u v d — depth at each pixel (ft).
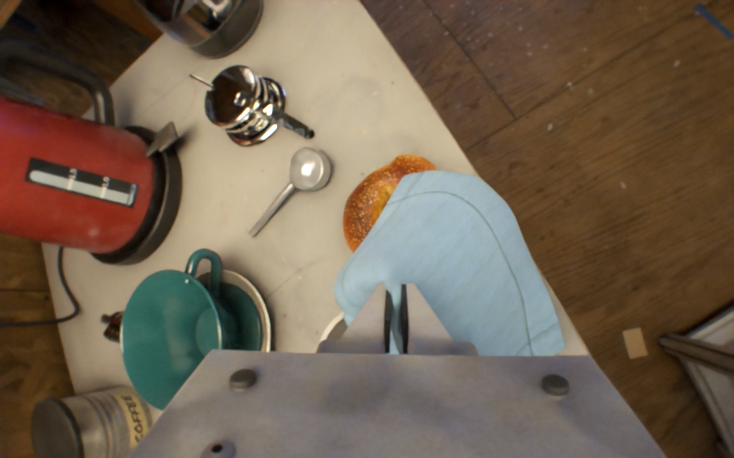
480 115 4.051
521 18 4.005
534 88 3.880
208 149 1.432
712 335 2.689
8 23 2.177
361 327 0.428
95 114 1.385
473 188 0.869
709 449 2.929
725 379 2.608
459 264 0.685
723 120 3.194
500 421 0.243
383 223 0.872
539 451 0.217
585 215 3.579
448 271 0.656
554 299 0.960
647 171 3.416
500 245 0.808
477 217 0.789
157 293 1.151
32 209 1.045
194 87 1.504
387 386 0.281
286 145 1.306
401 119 1.166
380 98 1.200
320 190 1.238
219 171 1.399
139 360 1.128
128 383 1.451
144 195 1.337
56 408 1.135
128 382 1.451
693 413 3.034
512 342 0.817
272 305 1.251
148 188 1.349
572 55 3.774
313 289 1.205
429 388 0.278
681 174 3.303
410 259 0.600
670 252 3.274
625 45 3.591
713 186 3.187
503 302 0.773
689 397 3.067
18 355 1.452
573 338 0.933
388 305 0.492
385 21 4.598
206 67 1.495
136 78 1.657
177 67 1.560
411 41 4.440
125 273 1.521
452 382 0.284
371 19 1.249
